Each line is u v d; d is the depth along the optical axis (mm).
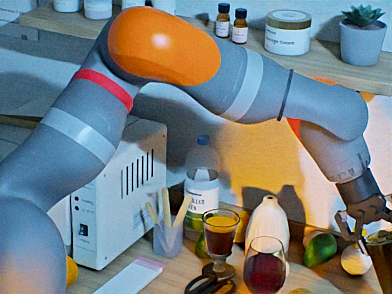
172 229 2088
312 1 1936
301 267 2056
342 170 1662
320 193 2103
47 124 1459
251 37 1953
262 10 1999
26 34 2323
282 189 2147
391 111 1945
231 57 1545
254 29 2010
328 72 1758
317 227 2131
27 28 2314
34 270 1375
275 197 2038
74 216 1957
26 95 2410
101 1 2020
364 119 1629
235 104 1569
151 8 1483
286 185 2138
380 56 1860
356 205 1715
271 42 1846
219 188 2231
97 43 1547
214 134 2179
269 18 1835
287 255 2079
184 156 2244
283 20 1817
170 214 2091
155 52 1448
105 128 1461
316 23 1951
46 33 2302
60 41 2291
